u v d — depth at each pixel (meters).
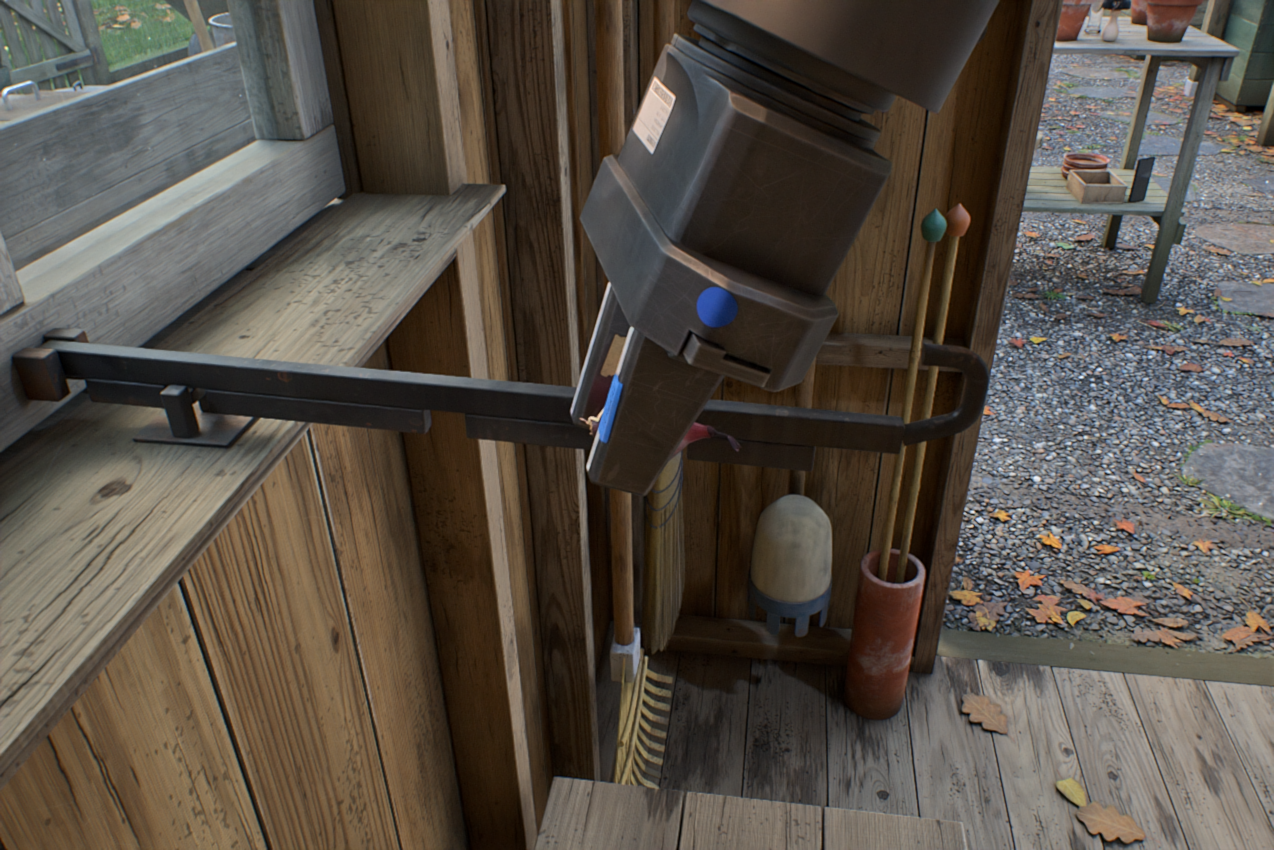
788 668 1.817
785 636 1.835
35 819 0.393
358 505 0.685
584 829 0.927
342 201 0.654
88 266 0.417
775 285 0.258
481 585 0.825
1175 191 3.035
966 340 1.489
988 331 1.440
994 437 2.519
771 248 0.256
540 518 1.186
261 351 0.451
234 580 0.530
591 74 1.356
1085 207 3.152
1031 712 1.718
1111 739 1.666
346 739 0.691
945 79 0.252
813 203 0.252
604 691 1.721
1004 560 2.091
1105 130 5.154
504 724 0.910
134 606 0.301
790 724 1.701
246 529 0.539
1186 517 2.216
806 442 0.353
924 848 0.905
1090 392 2.731
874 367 1.565
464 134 0.857
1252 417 2.593
